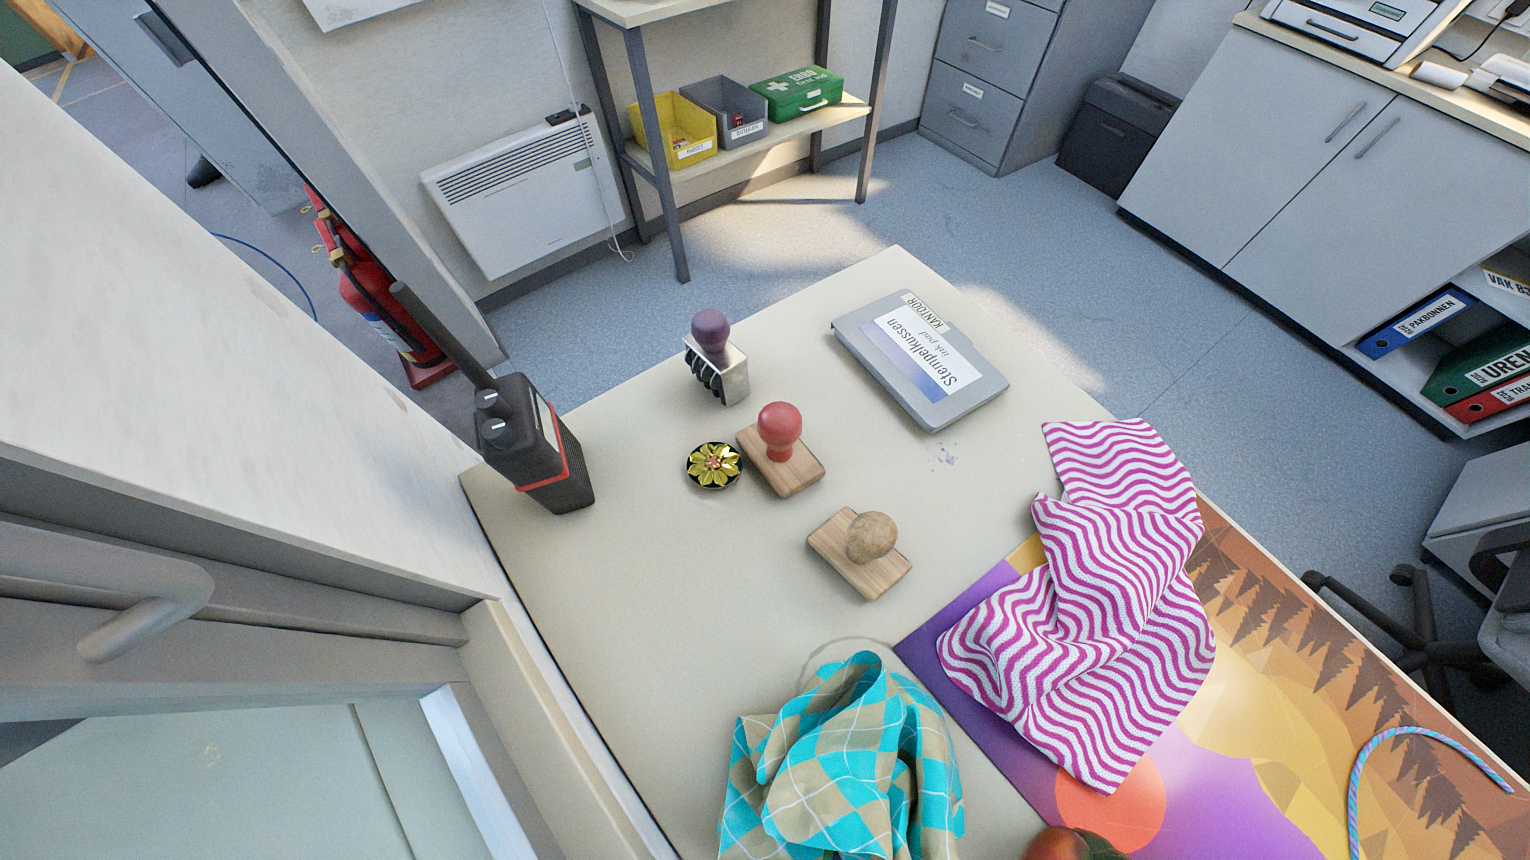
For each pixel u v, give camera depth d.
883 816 0.206
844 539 0.329
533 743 0.248
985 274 1.715
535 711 0.256
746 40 1.417
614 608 0.324
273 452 0.178
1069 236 1.819
